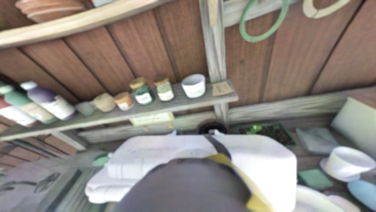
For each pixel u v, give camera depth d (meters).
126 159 0.127
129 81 0.698
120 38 0.559
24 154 1.282
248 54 0.572
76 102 0.822
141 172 0.118
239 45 0.550
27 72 0.702
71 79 0.712
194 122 0.822
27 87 0.563
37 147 1.122
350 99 0.552
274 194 0.110
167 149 0.148
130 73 0.665
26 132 0.667
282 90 0.685
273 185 0.108
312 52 0.562
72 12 0.377
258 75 0.635
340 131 0.622
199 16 0.492
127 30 0.537
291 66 0.601
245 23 0.500
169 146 0.151
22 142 1.060
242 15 0.420
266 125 0.702
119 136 0.971
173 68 0.644
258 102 0.758
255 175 0.109
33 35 0.362
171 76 0.663
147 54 0.596
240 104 0.761
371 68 0.604
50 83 0.738
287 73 0.623
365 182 0.462
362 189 0.450
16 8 0.531
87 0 0.489
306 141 0.610
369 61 0.586
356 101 0.535
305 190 0.448
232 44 0.549
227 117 0.713
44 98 0.585
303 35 0.523
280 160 0.105
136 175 0.119
